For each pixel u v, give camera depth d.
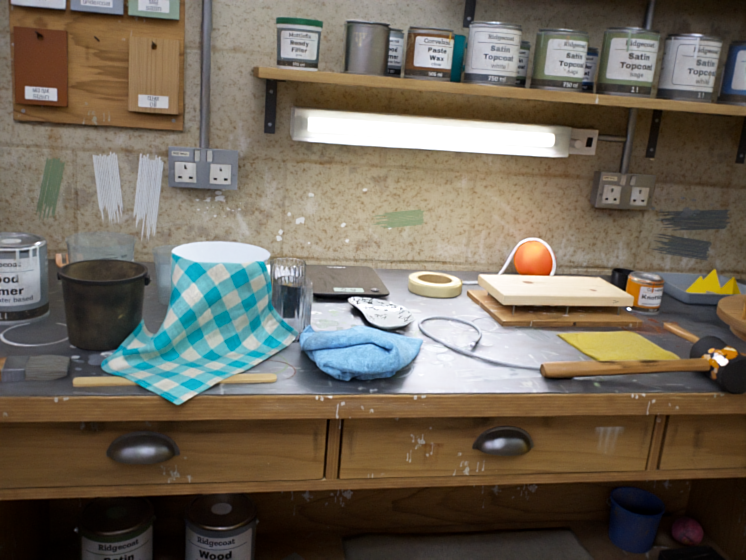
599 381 1.164
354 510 1.838
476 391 1.088
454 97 1.672
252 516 1.585
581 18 1.678
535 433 1.185
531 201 1.772
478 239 1.773
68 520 1.705
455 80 1.542
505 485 1.901
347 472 1.141
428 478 1.173
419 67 1.390
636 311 1.546
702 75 1.490
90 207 1.589
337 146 1.652
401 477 1.165
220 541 1.534
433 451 1.160
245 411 1.023
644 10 1.700
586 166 1.775
